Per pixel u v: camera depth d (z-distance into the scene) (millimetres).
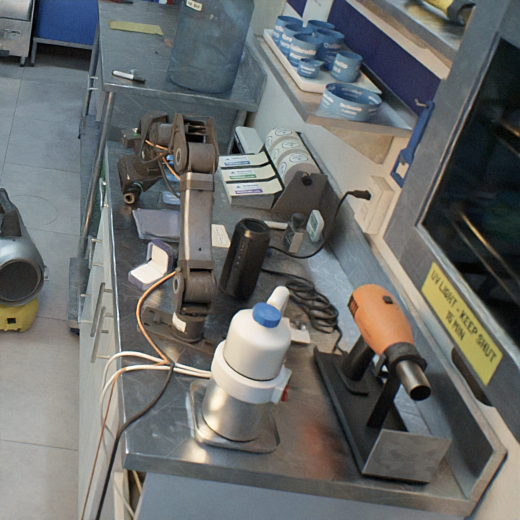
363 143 1699
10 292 2636
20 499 2079
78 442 2286
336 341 1537
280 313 1212
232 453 1249
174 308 1465
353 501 1245
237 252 1595
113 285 1661
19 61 5277
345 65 1795
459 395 1281
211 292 1444
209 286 1444
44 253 3175
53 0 4978
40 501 2081
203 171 1513
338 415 1361
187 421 1301
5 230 2604
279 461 1247
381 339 1292
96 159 2908
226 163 2200
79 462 2069
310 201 2004
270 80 2665
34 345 2652
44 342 2673
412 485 1237
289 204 2012
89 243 2262
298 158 2001
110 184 2046
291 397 1387
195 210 1492
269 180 2185
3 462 2184
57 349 2648
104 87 2756
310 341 1528
